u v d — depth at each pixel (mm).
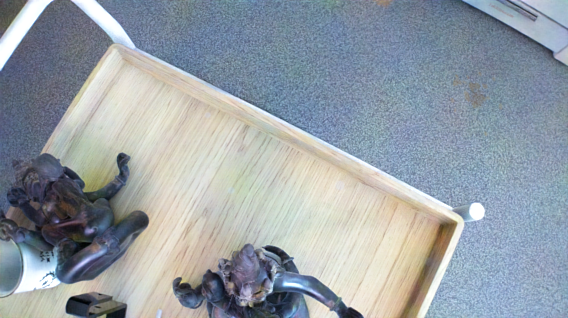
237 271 297
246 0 1430
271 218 484
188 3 1431
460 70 1354
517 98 1328
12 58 1393
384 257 471
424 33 1391
